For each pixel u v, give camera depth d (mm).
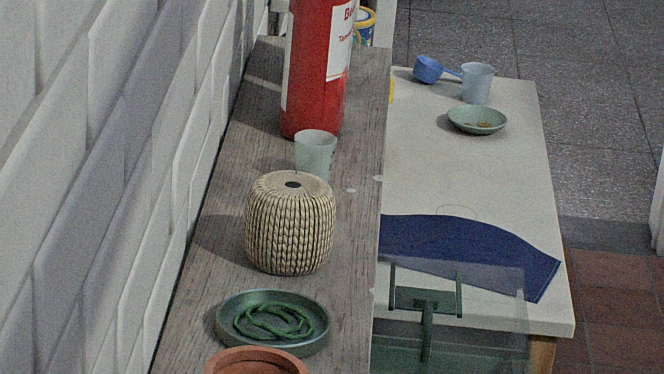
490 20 5939
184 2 1106
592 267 4132
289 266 1250
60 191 715
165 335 1159
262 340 1158
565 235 4291
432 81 2908
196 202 1348
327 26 1451
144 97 953
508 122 2782
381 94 1646
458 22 5882
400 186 2491
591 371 3643
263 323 1158
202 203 1420
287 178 1265
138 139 947
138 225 986
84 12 725
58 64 677
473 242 2297
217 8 1343
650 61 5678
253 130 1527
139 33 908
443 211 2421
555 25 5956
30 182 646
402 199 2447
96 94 786
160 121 1053
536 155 2657
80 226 776
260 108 1580
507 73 5424
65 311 759
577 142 4910
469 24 5873
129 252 959
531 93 2925
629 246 4265
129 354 1017
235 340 1142
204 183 1400
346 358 1153
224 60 1447
